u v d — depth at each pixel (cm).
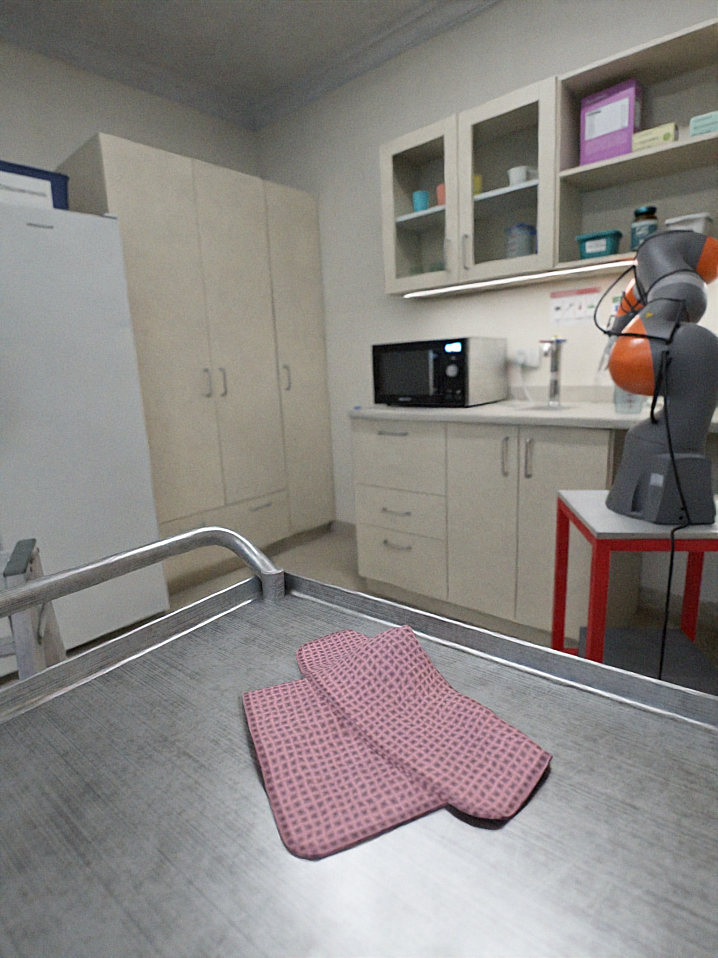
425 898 22.7
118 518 207.8
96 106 244.8
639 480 116.4
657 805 26.7
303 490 308.8
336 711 34.1
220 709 36.7
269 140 309.9
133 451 209.8
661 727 32.5
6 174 176.5
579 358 215.0
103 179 205.0
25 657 84.3
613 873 23.3
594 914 21.5
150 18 219.0
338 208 284.7
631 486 117.7
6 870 24.6
